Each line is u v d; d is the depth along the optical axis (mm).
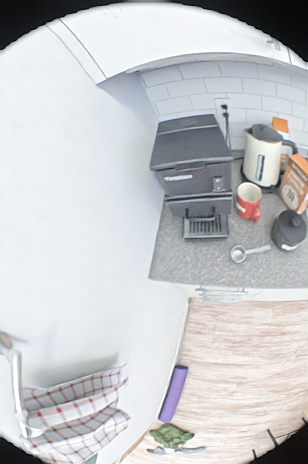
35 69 99
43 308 200
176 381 929
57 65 130
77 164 251
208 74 320
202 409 787
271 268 387
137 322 482
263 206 469
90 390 230
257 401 622
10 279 155
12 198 154
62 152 216
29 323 173
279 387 595
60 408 118
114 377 310
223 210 338
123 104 347
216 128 259
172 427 728
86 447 91
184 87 406
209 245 499
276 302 974
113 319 367
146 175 502
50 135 186
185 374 955
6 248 151
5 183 140
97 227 315
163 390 897
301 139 376
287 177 356
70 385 198
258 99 334
